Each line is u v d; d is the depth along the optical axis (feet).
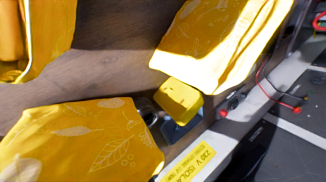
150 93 0.715
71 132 0.331
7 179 0.216
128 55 0.547
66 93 0.474
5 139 0.294
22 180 0.218
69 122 0.361
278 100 1.473
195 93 0.566
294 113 1.298
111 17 0.451
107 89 0.559
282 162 1.011
